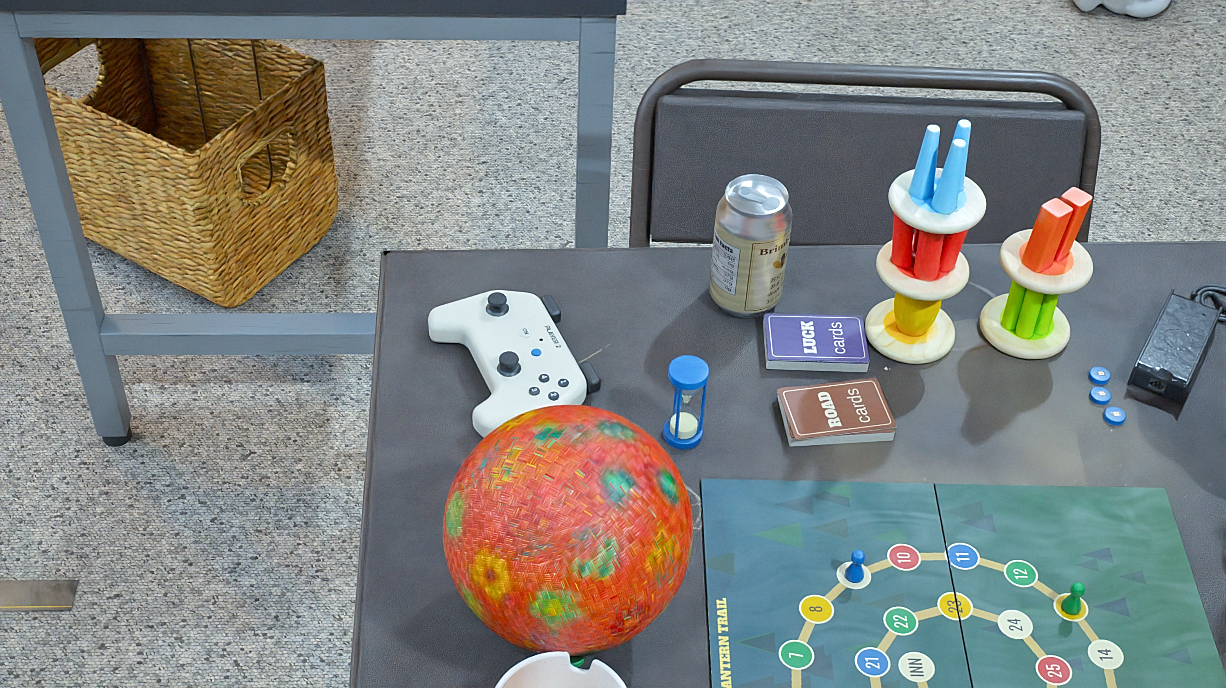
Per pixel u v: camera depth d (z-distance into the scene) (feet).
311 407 7.588
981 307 4.795
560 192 8.786
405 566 4.041
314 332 6.921
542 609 3.506
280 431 7.474
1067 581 4.064
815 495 4.239
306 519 7.108
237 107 8.395
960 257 4.521
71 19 5.771
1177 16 10.247
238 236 7.766
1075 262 4.521
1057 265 4.509
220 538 7.017
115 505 7.129
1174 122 9.433
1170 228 8.738
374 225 8.539
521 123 9.218
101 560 6.911
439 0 5.736
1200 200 8.920
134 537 7.006
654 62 9.694
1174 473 4.348
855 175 5.274
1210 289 4.868
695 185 5.286
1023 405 4.512
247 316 6.977
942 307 4.789
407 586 3.997
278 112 7.647
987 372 4.600
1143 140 9.297
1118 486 4.308
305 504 7.168
